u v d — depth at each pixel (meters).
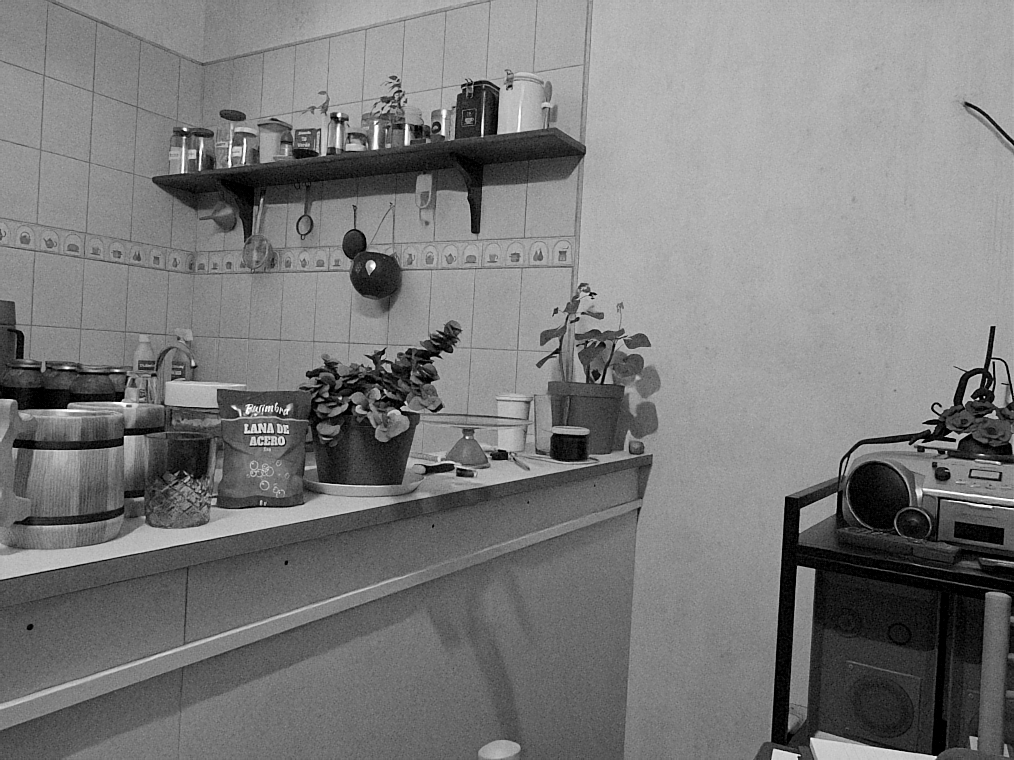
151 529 0.850
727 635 1.837
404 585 1.136
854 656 1.383
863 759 0.648
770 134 1.811
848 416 1.713
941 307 1.626
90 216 2.515
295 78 2.600
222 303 2.762
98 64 2.513
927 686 1.313
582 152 2.033
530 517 1.477
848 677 1.383
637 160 1.977
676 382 1.913
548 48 2.113
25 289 2.355
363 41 2.451
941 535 1.337
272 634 0.922
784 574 1.326
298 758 0.985
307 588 0.983
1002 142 1.577
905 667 1.338
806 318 1.762
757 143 1.825
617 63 2.010
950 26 1.629
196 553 0.809
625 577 1.910
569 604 1.644
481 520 1.328
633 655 1.955
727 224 1.857
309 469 1.238
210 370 2.787
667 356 1.926
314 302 2.535
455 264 2.254
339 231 2.486
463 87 2.087
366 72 2.442
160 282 2.742
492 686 1.388
